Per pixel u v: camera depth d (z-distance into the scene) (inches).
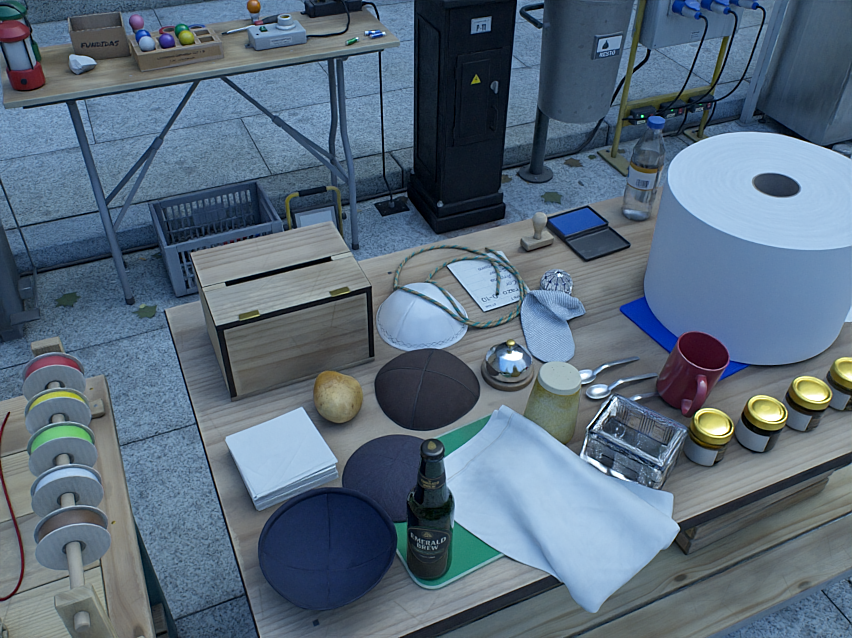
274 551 39.53
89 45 89.98
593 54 106.34
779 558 67.56
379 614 38.54
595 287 57.90
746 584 65.68
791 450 46.62
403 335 52.51
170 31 97.19
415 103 116.27
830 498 72.31
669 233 51.01
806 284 46.96
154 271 112.59
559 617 63.26
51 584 41.66
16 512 44.99
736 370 51.34
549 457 44.37
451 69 104.33
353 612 38.60
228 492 43.83
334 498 41.31
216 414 48.13
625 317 55.42
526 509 41.67
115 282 110.60
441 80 105.49
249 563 40.54
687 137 144.48
